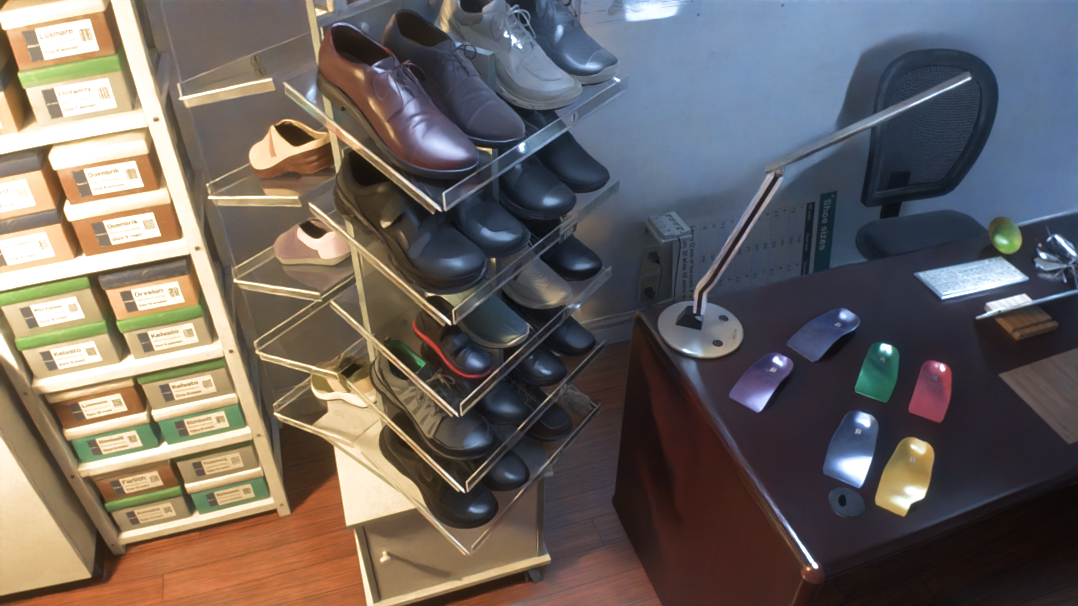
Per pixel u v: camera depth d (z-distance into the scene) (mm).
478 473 1692
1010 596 1970
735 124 2420
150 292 1740
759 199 1486
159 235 1658
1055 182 3088
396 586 1942
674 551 1855
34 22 1333
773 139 2501
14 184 1501
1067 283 1838
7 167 1473
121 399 1894
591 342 1719
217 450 2083
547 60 1259
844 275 1893
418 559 1900
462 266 1195
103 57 1408
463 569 1984
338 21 1212
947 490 1371
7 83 1400
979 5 2412
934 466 1417
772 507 1369
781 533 1336
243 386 1948
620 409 2582
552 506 2283
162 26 1717
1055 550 2071
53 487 1916
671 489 1797
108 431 1931
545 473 1768
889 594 2008
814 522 1336
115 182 1564
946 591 1998
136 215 1616
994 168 2912
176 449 2012
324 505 2312
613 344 2839
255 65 1522
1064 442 1440
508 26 1219
